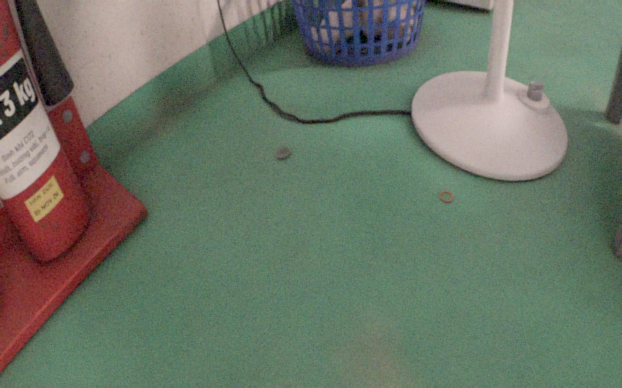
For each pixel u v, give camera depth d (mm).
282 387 358
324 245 484
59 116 579
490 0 1023
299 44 1002
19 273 485
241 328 412
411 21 838
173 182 628
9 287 464
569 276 388
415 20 818
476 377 333
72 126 609
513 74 756
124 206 567
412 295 413
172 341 407
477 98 619
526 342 345
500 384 322
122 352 400
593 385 292
